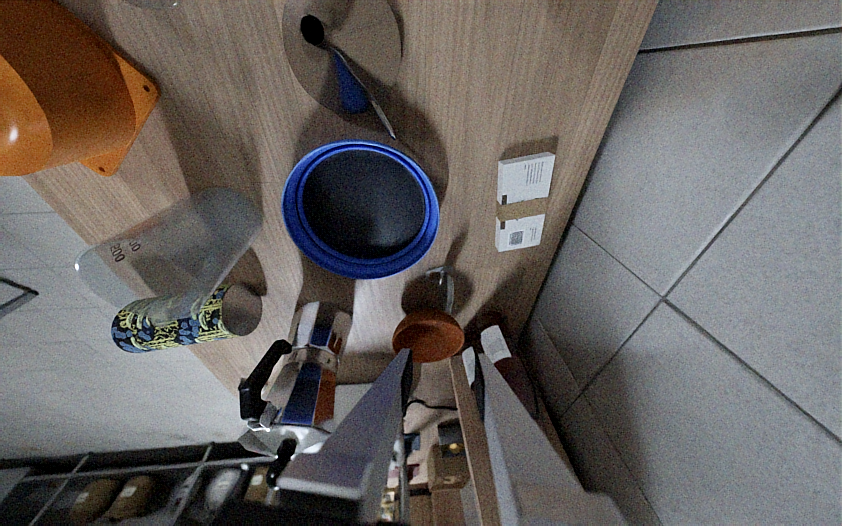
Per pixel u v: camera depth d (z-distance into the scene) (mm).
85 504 2549
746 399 182
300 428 257
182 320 305
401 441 467
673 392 232
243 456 3228
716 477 203
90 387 2059
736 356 189
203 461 2749
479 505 319
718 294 196
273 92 230
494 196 308
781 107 160
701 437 212
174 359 1909
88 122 193
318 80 199
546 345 439
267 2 195
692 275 213
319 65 183
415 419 706
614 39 223
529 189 288
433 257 359
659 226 238
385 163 272
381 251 342
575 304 360
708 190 199
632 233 266
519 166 271
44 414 2272
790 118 156
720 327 196
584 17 213
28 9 169
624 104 268
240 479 2775
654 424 252
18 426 2372
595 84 243
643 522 269
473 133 262
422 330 444
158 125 239
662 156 232
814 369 152
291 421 257
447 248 351
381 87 216
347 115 245
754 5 169
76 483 2797
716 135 193
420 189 293
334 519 66
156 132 242
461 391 435
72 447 2737
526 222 315
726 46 184
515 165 270
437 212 282
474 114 252
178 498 2769
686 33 209
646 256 252
